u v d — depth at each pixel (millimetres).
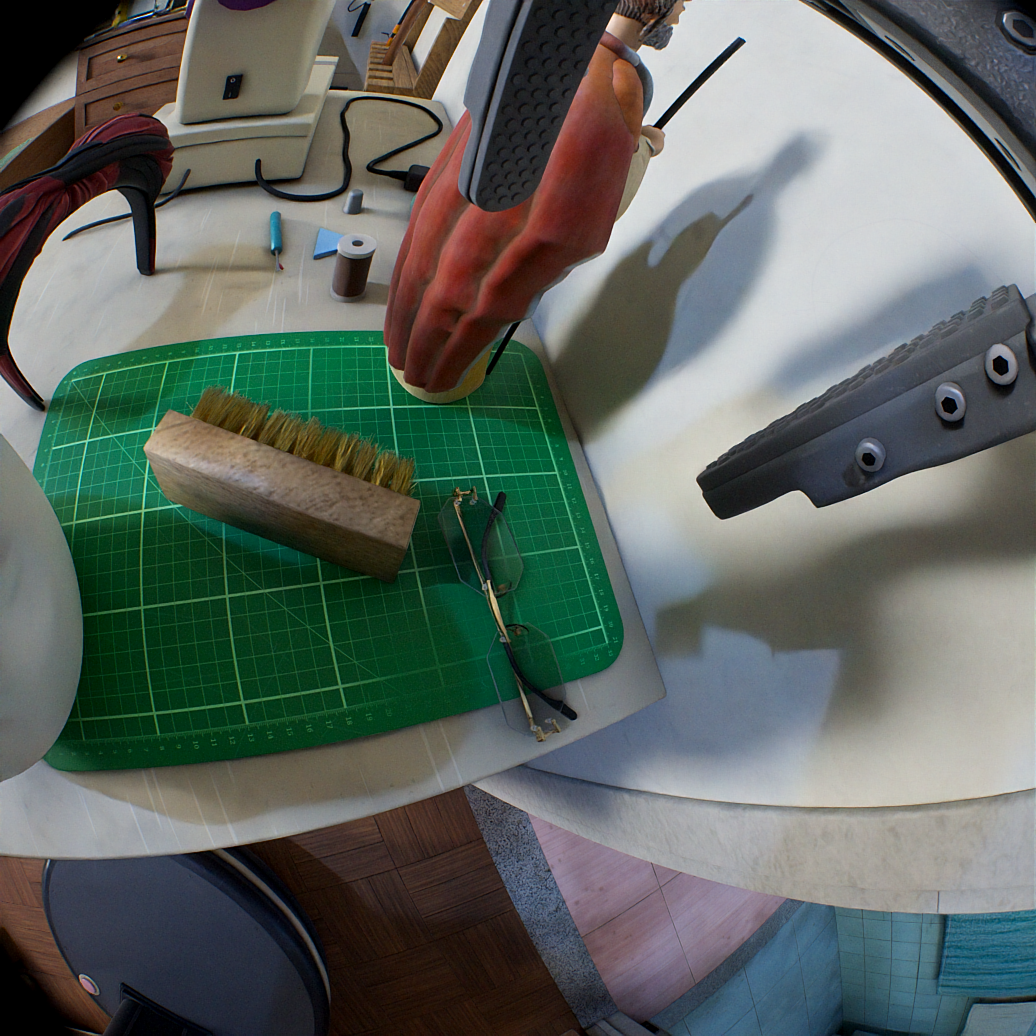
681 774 274
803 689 191
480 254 149
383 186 311
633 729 313
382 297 267
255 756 148
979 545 115
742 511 81
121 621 127
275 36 106
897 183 100
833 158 118
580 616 255
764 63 115
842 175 119
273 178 240
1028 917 422
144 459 153
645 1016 743
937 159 80
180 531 157
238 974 290
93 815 84
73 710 96
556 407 308
